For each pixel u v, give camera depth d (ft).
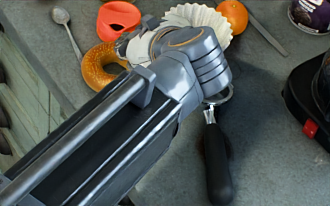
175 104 2.069
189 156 3.138
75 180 1.776
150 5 3.768
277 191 3.082
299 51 3.708
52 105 3.836
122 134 1.932
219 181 2.932
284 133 3.312
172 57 2.245
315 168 3.199
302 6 3.726
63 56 3.425
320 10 3.674
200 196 3.005
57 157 1.672
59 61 3.399
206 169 3.105
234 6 3.610
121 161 1.860
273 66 3.601
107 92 2.042
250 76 3.527
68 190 1.747
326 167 3.213
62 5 3.667
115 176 1.847
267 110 3.392
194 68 2.313
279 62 3.628
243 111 3.364
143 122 1.984
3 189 1.568
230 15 3.583
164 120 2.013
